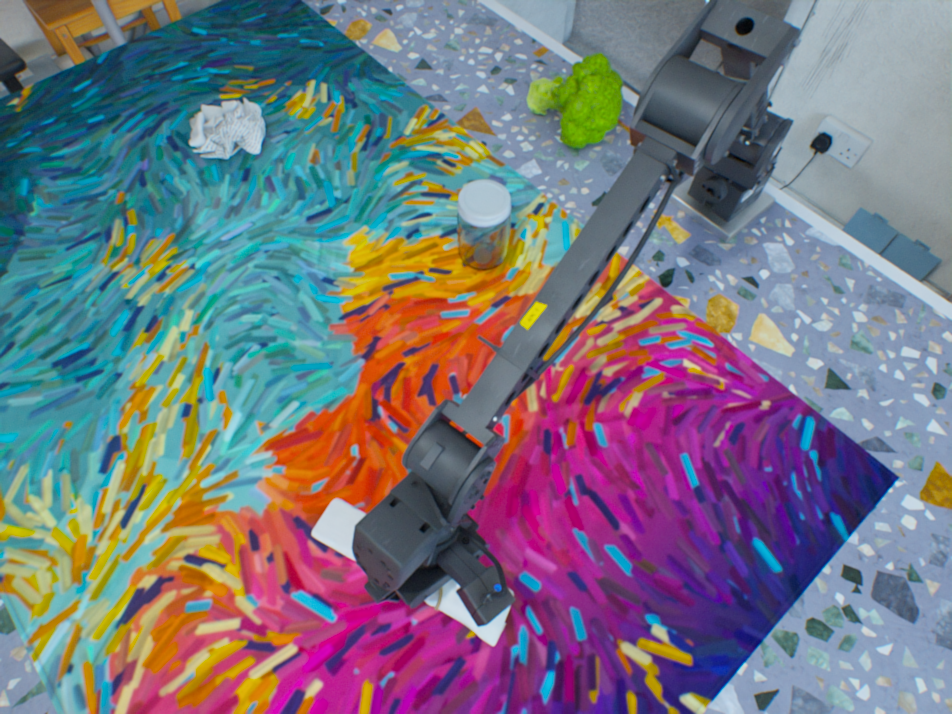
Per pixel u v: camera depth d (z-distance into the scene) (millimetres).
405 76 1233
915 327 951
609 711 700
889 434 865
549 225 1046
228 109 1112
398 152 1129
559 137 1150
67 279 989
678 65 565
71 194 1077
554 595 760
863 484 829
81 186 1086
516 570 774
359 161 1118
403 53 1268
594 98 1040
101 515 806
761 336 942
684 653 729
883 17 1601
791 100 1915
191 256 1012
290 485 826
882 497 820
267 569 774
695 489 825
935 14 1513
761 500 818
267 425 868
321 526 787
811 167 1990
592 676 717
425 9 1341
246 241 1027
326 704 703
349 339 936
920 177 1753
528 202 1071
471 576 641
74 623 743
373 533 581
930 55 1569
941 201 1747
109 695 706
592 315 602
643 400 888
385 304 967
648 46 2579
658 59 2538
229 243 1025
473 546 715
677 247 1025
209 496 819
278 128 1159
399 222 1048
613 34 2617
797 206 1073
